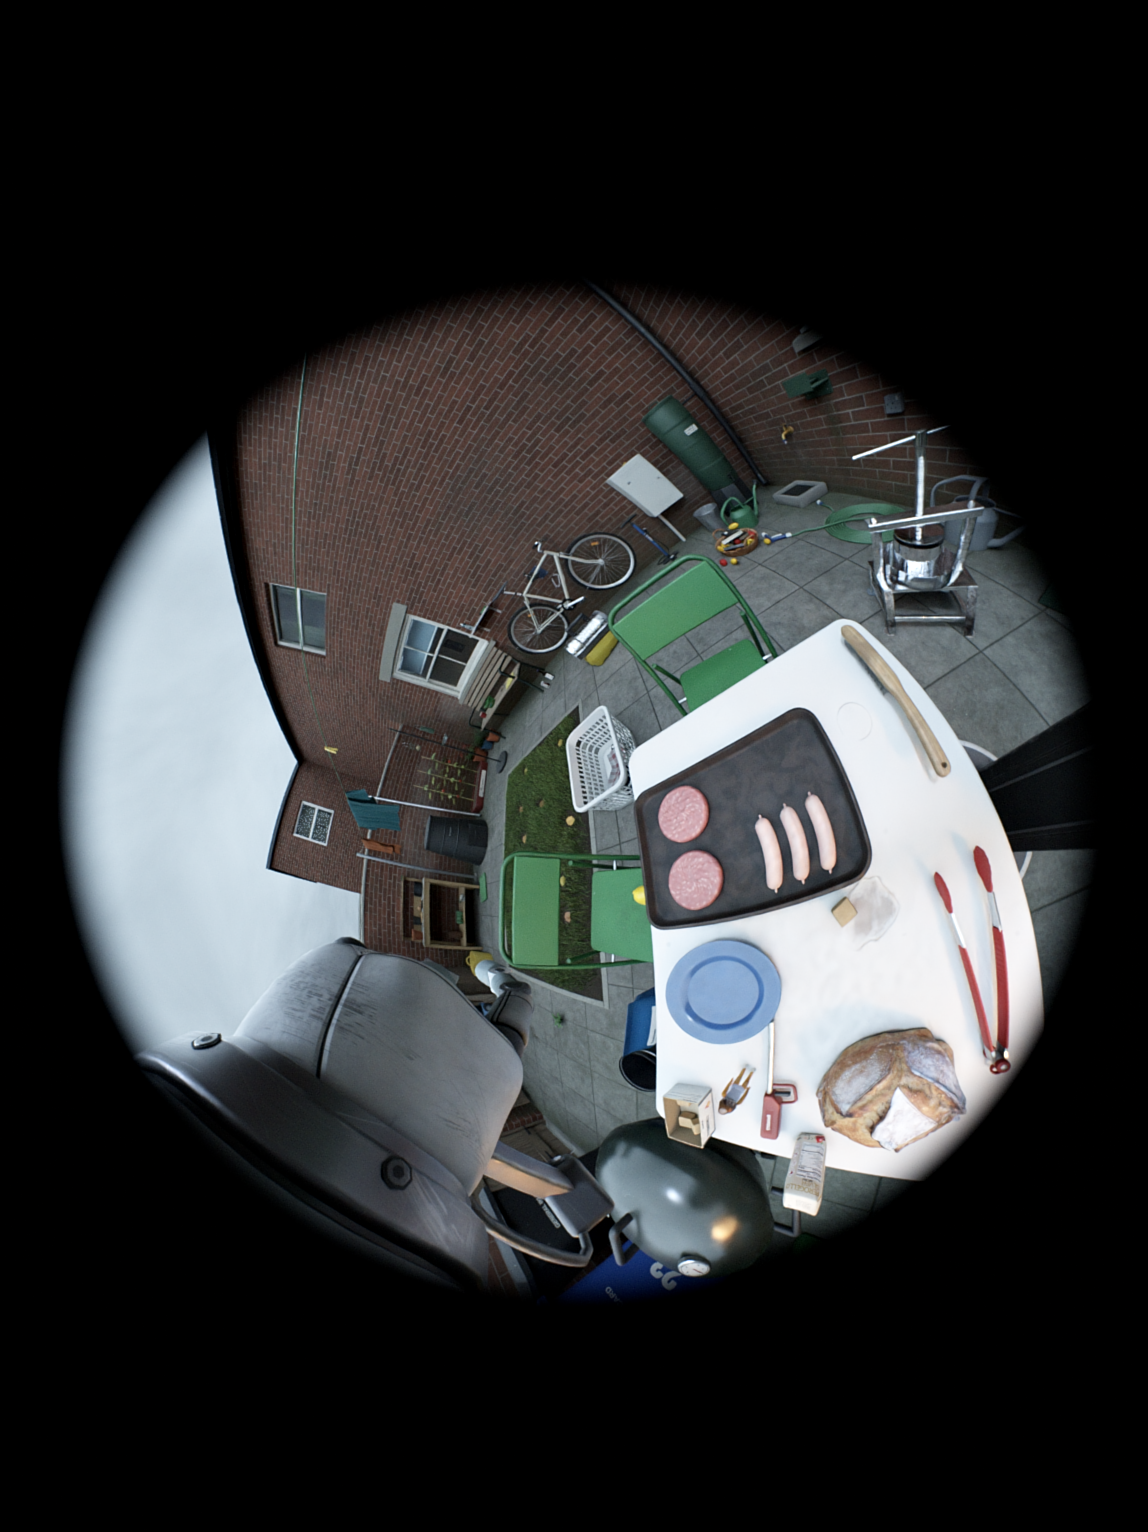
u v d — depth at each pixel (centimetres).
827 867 18.9
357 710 320.3
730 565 107.5
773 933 23.4
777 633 84.4
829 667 21.8
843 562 38.5
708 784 39.0
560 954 157.1
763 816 30.0
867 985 8.6
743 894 29.2
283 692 205.1
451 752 435.2
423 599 194.8
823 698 23.3
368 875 260.0
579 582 187.6
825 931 17.2
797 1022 13.6
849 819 18.6
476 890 344.4
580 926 149.7
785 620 79.2
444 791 399.4
